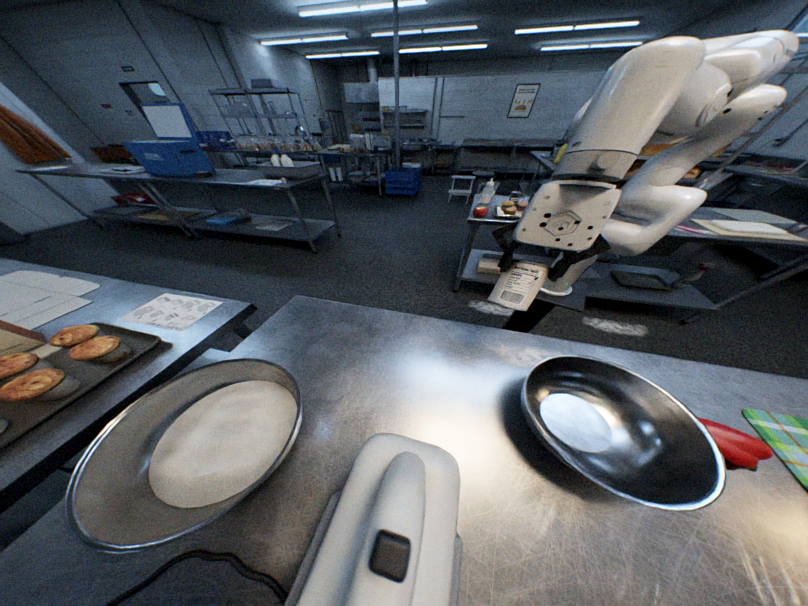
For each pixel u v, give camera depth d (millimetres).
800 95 1169
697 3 3942
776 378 459
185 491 291
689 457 305
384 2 3771
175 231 3080
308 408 412
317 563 134
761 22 3375
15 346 511
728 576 259
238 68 5259
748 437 316
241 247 2686
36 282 748
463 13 4300
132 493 286
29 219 3008
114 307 649
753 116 381
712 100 230
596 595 249
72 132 5579
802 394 432
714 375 465
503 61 7300
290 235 2434
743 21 3653
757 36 292
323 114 8359
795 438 370
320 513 301
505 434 377
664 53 195
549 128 5245
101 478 277
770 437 371
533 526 291
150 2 3870
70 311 633
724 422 392
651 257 2483
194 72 4651
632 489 290
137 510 271
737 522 294
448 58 7350
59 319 610
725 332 1599
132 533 239
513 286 362
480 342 535
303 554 273
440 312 1768
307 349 518
